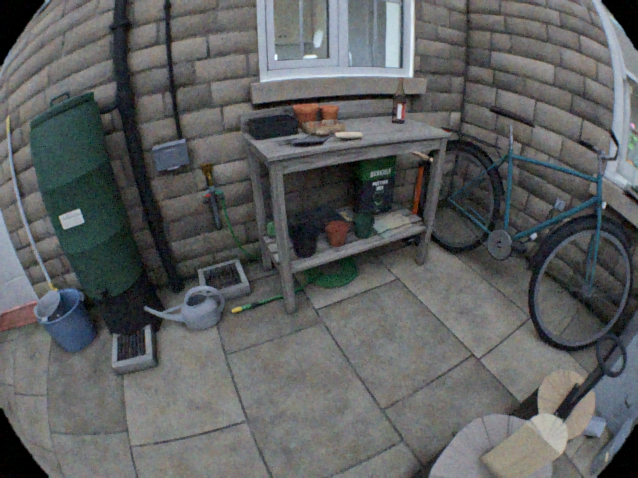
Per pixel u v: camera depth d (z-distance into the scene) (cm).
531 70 137.4
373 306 158.2
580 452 62.7
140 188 129.3
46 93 83.8
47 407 82.8
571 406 59.4
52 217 88.0
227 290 159.3
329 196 192.7
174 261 165.7
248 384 119.3
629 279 90.5
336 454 93.1
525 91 148.8
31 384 89.1
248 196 167.8
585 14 68.7
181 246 163.3
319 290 169.4
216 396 113.0
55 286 131.6
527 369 114.8
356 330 144.9
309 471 87.1
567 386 74.4
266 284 173.8
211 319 144.2
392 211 186.2
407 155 203.6
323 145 116.8
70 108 75.0
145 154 129.5
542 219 166.4
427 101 187.4
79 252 97.7
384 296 164.2
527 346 126.1
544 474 42.6
